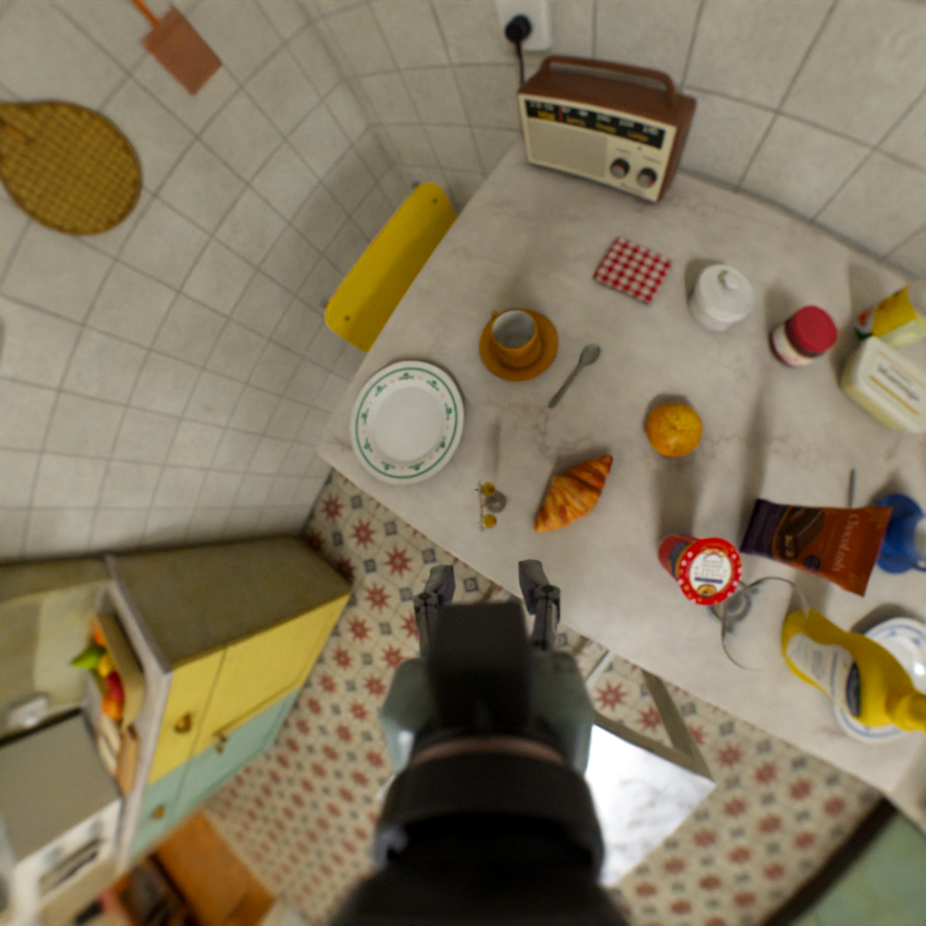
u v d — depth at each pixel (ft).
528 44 1.113
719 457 1.192
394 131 2.278
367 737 3.814
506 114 1.708
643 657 1.143
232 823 4.219
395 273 1.957
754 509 1.102
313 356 3.347
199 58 1.076
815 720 0.836
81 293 1.262
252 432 3.074
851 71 0.570
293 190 2.141
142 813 1.655
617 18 0.870
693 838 2.354
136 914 3.571
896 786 1.595
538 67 1.283
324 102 1.848
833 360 1.068
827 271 1.111
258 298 2.437
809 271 1.143
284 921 3.201
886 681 0.499
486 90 1.573
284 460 3.687
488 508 1.429
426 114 1.967
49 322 1.166
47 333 1.177
